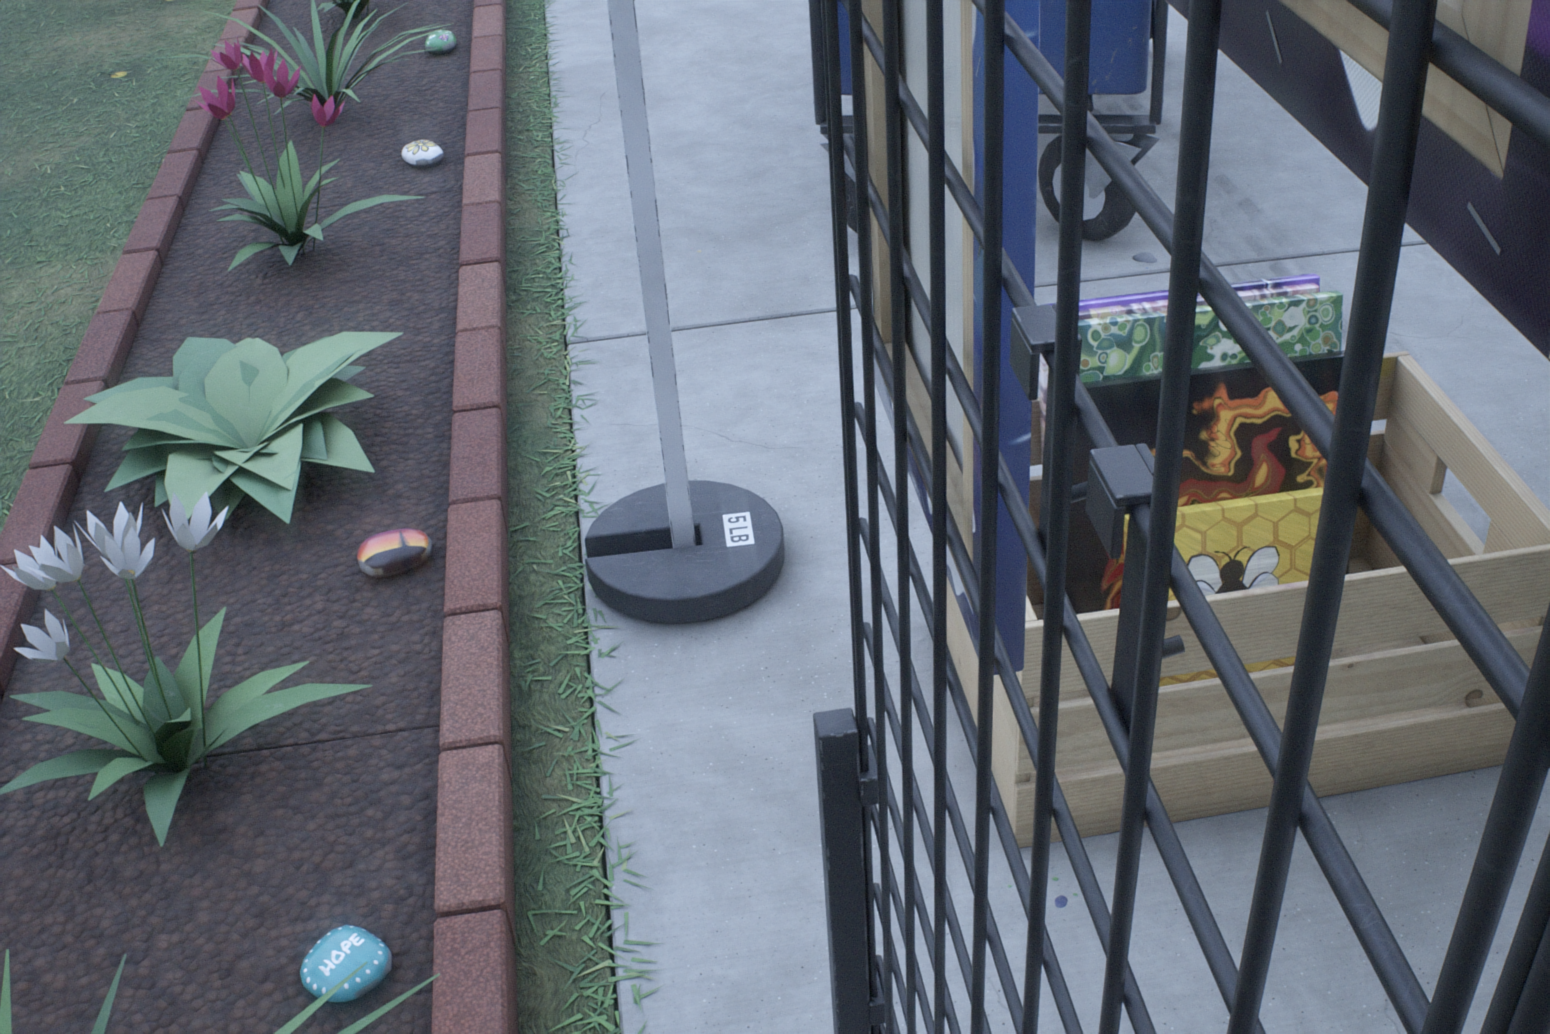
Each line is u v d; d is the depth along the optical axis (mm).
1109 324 1501
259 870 1437
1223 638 349
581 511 1925
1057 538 452
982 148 542
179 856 1455
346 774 1533
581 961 1379
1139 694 386
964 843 711
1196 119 301
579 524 1932
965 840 713
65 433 2020
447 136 2823
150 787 1453
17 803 1520
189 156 2766
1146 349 1515
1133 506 392
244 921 1388
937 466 619
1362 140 269
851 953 1106
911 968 910
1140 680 384
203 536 1423
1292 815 303
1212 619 354
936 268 570
